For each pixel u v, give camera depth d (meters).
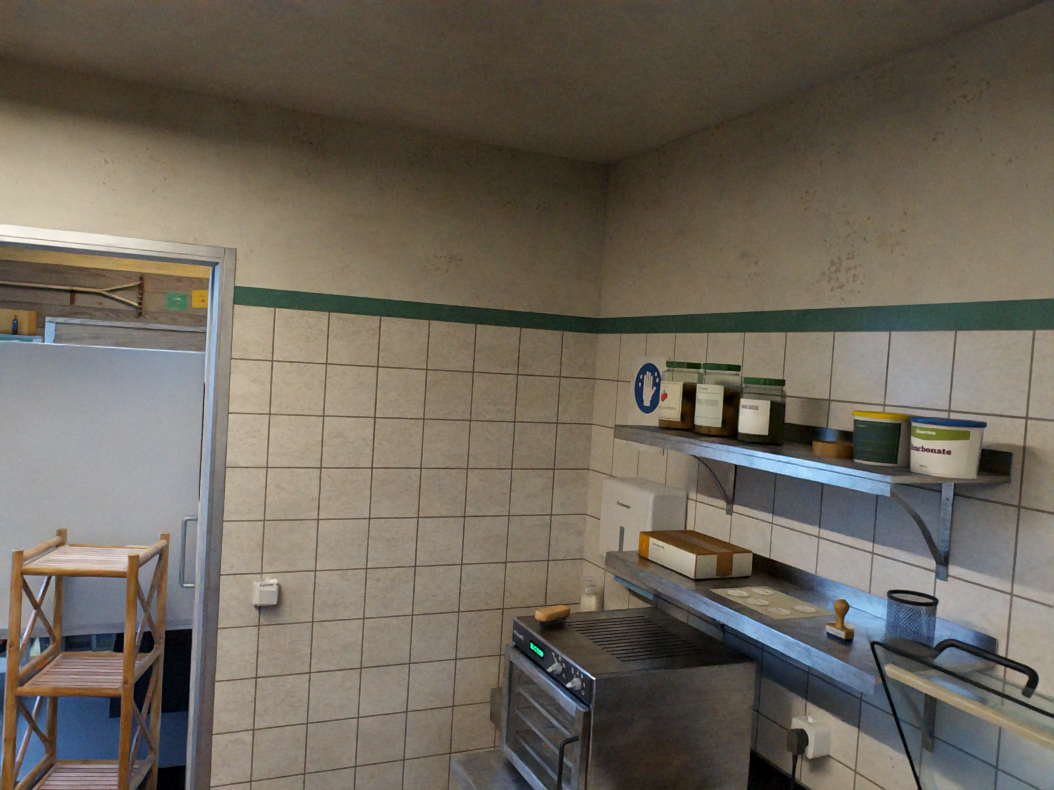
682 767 1.743
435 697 2.614
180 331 5.266
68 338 5.016
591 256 2.744
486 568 2.658
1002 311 1.462
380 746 2.551
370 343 2.464
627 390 2.589
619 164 2.691
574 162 2.698
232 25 1.747
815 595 1.809
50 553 2.623
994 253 1.482
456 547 2.613
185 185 2.235
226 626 2.346
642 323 2.524
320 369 2.409
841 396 1.793
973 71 1.535
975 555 1.491
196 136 2.239
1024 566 1.408
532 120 2.298
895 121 1.692
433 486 2.570
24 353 2.892
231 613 2.350
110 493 3.017
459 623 2.632
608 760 1.668
